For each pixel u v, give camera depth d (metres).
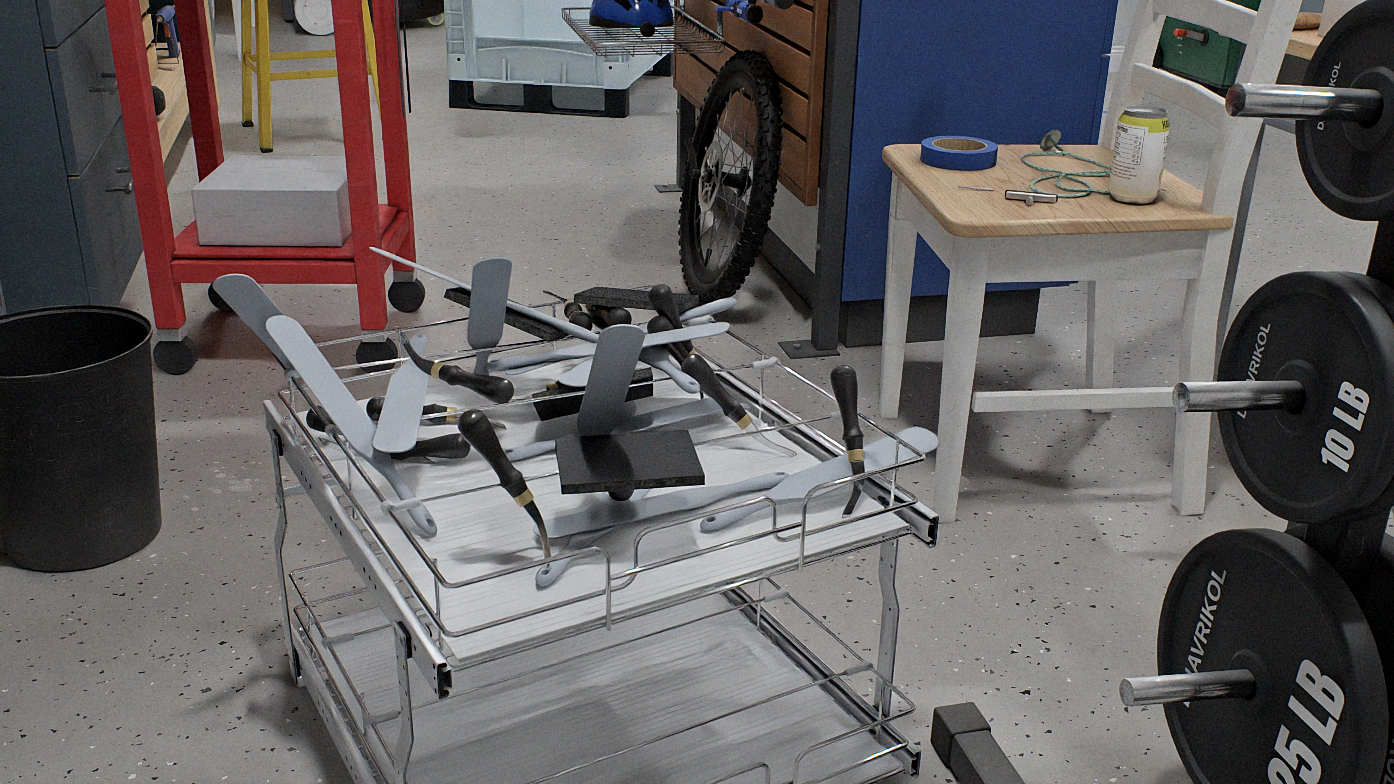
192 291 2.705
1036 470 2.048
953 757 1.393
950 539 1.850
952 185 1.850
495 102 4.436
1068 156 2.012
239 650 1.578
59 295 2.154
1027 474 2.036
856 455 1.274
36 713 1.463
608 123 4.182
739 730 1.405
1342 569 1.136
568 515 1.236
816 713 1.434
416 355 1.361
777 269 2.887
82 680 1.519
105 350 1.825
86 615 1.639
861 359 2.444
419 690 1.457
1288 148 4.054
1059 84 2.365
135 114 2.122
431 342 2.479
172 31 3.835
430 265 2.884
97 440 1.666
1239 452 1.147
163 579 1.717
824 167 2.342
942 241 1.828
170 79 3.590
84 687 1.507
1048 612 1.687
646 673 1.494
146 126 2.130
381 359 2.318
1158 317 2.678
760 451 1.386
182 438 2.091
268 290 2.720
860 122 2.304
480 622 1.089
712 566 1.176
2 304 2.058
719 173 2.573
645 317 2.621
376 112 4.261
